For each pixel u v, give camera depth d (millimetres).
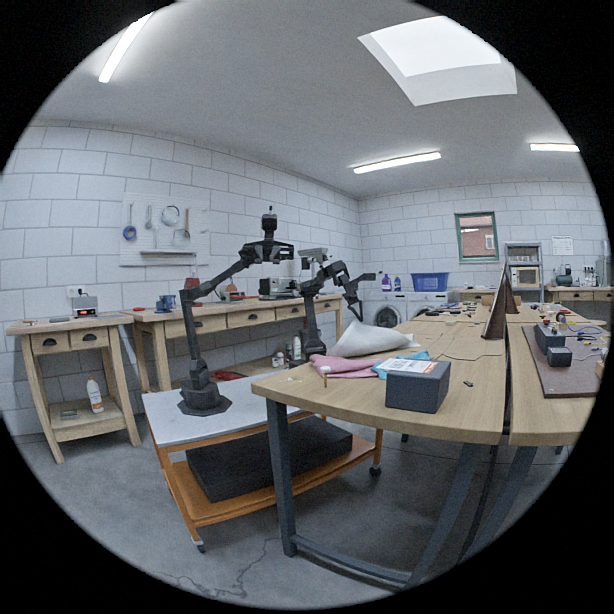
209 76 1488
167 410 940
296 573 640
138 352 2010
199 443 770
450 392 544
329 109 2088
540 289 2723
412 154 2946
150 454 1459
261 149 2888
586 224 2285
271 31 1092
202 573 594
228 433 825
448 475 1132
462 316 1620
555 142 1692
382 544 756
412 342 1039
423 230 4203
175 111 1867
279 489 721
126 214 1985
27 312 1351
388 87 1676
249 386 1240
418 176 3689
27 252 1341
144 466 1310
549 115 1302
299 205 3686
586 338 617
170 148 2262
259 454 1107
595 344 522
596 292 1975
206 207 2596
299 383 710
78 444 1344
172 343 2362
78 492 865
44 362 1440
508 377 1171
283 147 2873
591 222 2206
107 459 1280
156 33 899
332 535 860
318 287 1289
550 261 2832
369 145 2807
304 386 686
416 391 482
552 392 373
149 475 1229
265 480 987
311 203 3881
